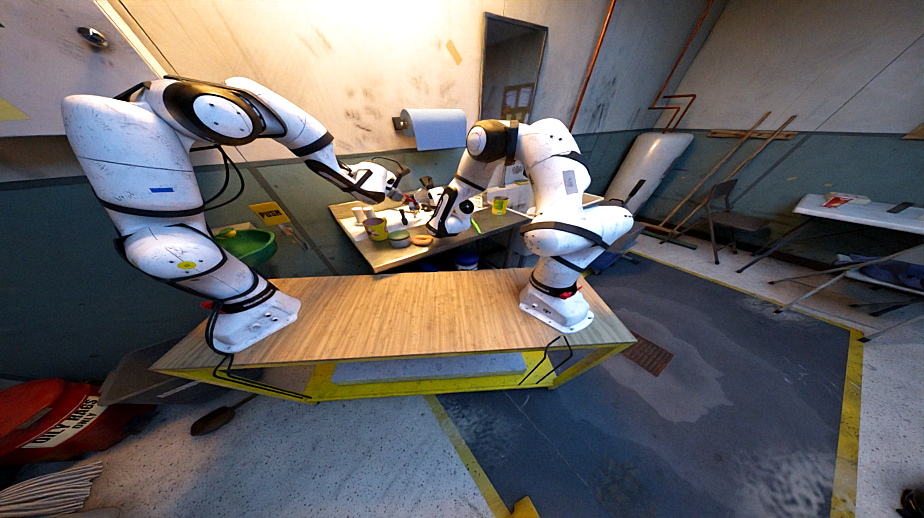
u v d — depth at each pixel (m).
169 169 0.354
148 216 0.375
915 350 1.251
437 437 0.942
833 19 1.361
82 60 0.453
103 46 0.444
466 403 1.052
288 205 0.957
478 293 0.711
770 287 1.714
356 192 0.668
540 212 0.430
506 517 0.752
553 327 0.587
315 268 1.234
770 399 1.048
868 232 1.622
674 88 1.977
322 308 0.664
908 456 0.870
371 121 0.916
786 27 1.483
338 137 0.892
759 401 1.042
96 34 0.430
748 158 1.808
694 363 1.204
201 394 1.019
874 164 1.484
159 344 1.010
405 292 0.720
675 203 2.405
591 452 0.893
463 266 1.405
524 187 1.595
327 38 0.705
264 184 0.863
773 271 1.885
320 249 1.174
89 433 0.859
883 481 0.813
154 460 0.891
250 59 0.652
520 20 0.946
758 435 0.933
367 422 0.992
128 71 0.487
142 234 0.371
